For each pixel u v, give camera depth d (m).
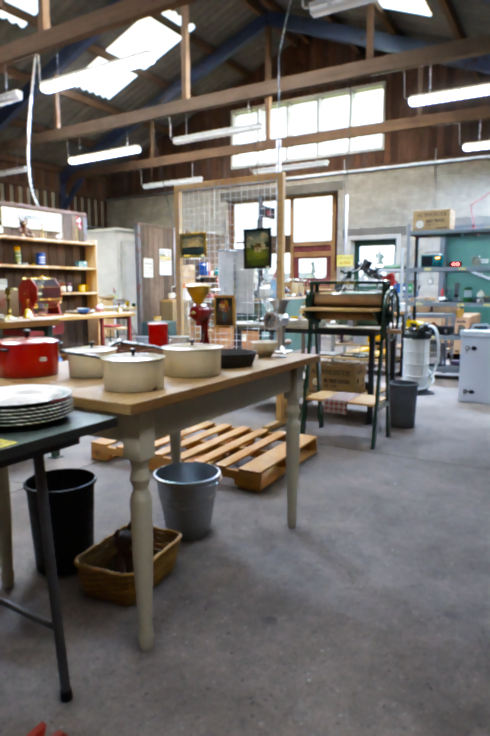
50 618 1.749
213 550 2.214
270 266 4.062
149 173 13.786
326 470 3.191
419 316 6.929
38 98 10.495
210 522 2.369
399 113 10.502
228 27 10.327
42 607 1.810
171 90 11.256
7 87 9.892
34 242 6.171
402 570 2.048
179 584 1.957
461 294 10.572
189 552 2.197
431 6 7.577
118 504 2.691
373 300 3.634
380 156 10.795
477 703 1.377
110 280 12.753
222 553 2.189
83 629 1.692
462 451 3.549
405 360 5.503
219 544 2.267
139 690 1.431
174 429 1.632
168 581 1.977
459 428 4.135
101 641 1.634
